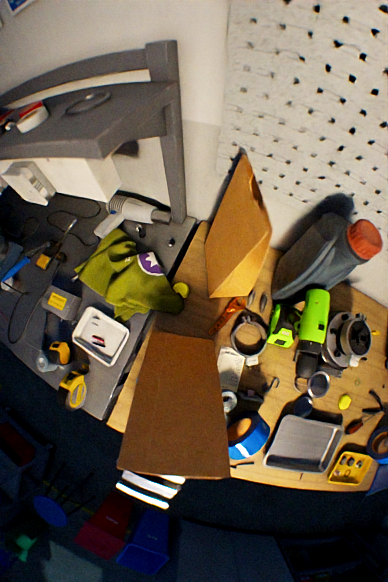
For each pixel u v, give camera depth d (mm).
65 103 208
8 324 569
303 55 105
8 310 585
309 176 292
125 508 897
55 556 679
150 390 342
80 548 777
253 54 133
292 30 78
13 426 1068
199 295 566
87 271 577
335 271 297
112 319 538
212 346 500
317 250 314
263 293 558
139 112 180
